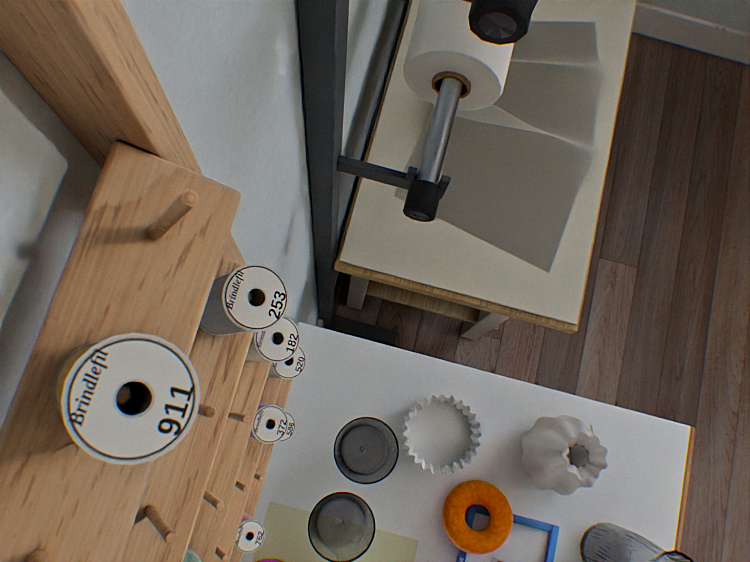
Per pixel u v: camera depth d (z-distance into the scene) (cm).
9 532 17.0
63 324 18.0
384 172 73.4
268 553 93.5
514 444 100.0
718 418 183.8
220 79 33.5
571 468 87.2
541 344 184.5
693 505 177.6
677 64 209.4
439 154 71.9
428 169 71.3
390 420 99.3
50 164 19.4
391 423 99.2
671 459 101.5
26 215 18.8
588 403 102.4
